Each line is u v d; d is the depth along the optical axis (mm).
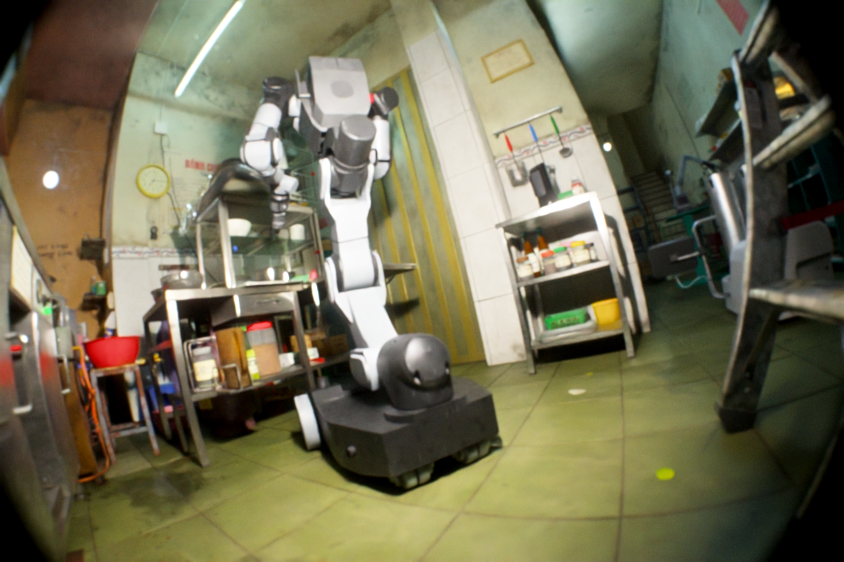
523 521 466
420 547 458
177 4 1717
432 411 701
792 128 252
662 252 1515
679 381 794
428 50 2097
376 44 2581
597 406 865
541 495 528
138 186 1961
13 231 339
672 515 329
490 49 2003
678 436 530
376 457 670
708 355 880
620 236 1646
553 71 1777
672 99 3636
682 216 2860
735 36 1457
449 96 2027
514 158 1959
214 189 1383
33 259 483
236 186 1373
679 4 2029
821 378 379
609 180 1660
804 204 1275
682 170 2789
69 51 1511
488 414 756
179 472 900
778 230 382
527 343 1471
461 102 1981
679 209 2821
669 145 4703
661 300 2476
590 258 1435
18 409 262
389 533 516
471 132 1957
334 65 1027
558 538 392
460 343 2277
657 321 1726
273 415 1704
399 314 2561
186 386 988
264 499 704
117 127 2066
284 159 1708
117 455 1066
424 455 674
